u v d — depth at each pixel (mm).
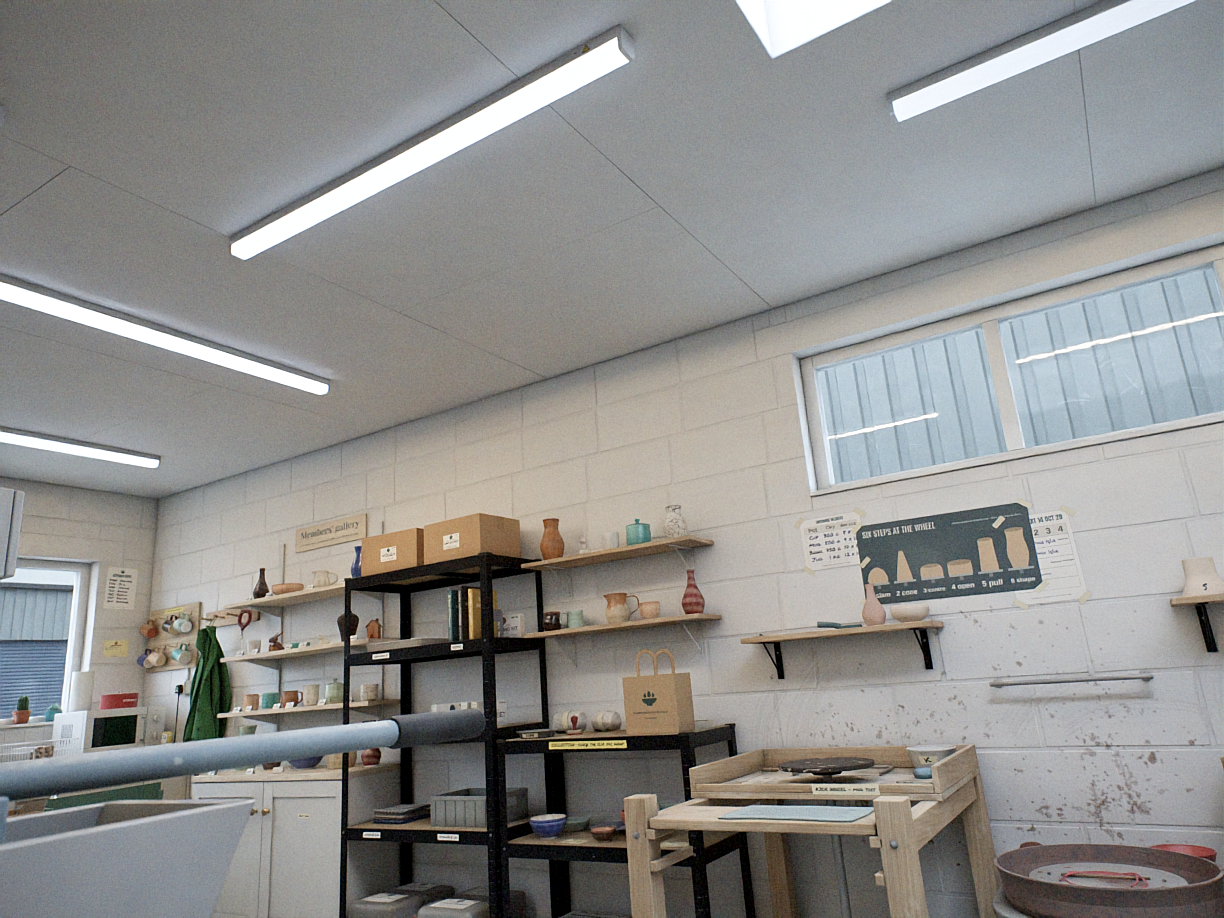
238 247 2657
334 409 4330
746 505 3425
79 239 2654
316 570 4796
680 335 3728
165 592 5574
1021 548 2849
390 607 4422
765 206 2750
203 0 1807
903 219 2900
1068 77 2257
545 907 3588
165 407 4128
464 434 4364
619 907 3404
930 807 2192
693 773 2662
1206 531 2589
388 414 4466
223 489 5435
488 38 1961
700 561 3491
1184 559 2606
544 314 3415
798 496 3311
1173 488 2654
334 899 3741
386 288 3101
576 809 3593
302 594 4440
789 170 2564
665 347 3784
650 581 3603
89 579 5437
